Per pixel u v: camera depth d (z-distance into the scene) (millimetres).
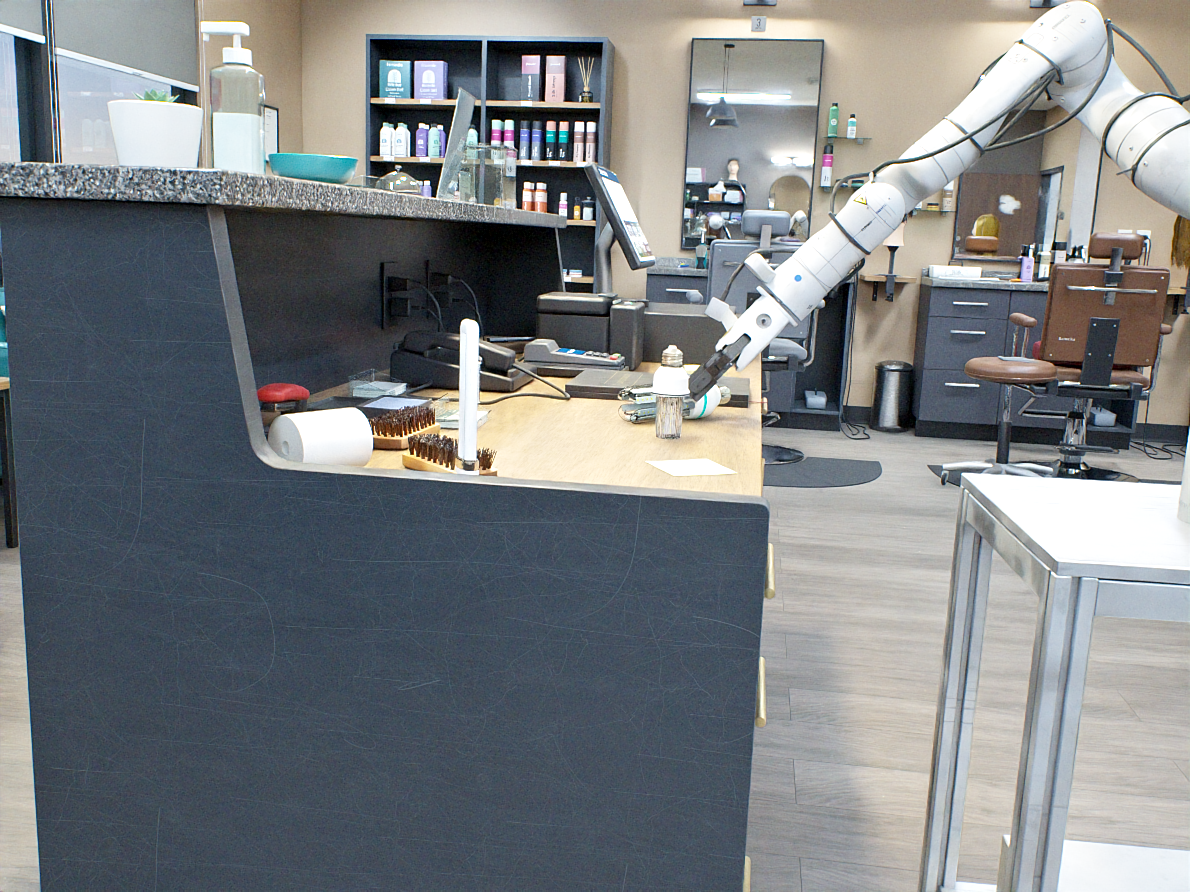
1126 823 1988
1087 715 2447
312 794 1044
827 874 1790
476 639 990
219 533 1010
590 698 983
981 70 5902
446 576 983
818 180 6133
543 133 6169
